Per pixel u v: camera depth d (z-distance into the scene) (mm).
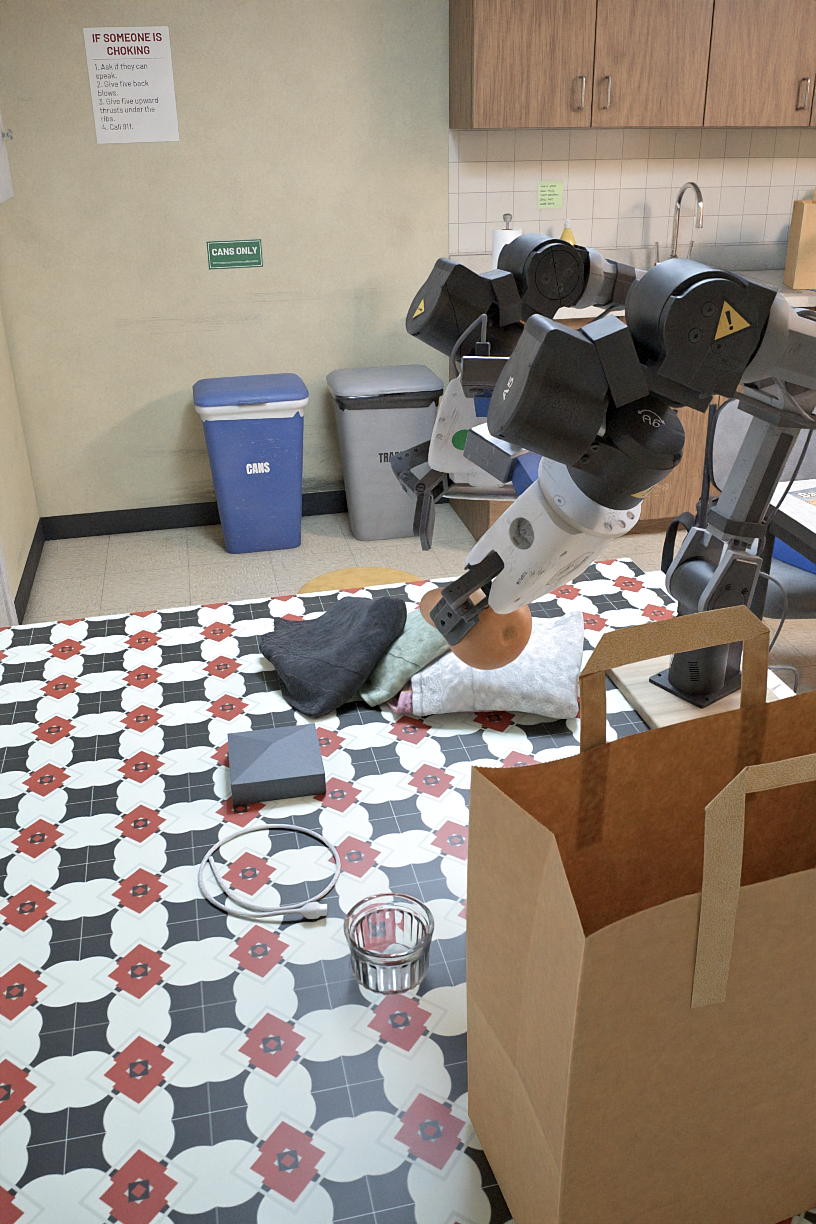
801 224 3592
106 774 1069
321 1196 646
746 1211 604
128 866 938
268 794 1021
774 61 3481
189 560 3800
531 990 541
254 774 1018
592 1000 469
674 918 471
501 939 570
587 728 576
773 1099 559
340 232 3733
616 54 3362
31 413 3776
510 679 1131
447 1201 642
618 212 3920
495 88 3329
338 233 3733
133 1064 740
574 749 1099
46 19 3236
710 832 456
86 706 1192
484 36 3252
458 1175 658
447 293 872
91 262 3592
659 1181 559
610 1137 524
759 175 3973
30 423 3791
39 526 3902
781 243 4118
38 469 3872
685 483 3824
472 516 3942
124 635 1352
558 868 496
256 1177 659
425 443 886
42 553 3884
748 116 3546
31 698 1210
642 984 481
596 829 611
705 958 488
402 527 3943
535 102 3376
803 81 3532
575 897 630
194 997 797
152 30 3315
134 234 3583
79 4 3237
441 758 1088
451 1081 724
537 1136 555
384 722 1153
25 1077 729
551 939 505
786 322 574
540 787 573
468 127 3413
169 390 3851
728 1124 555
